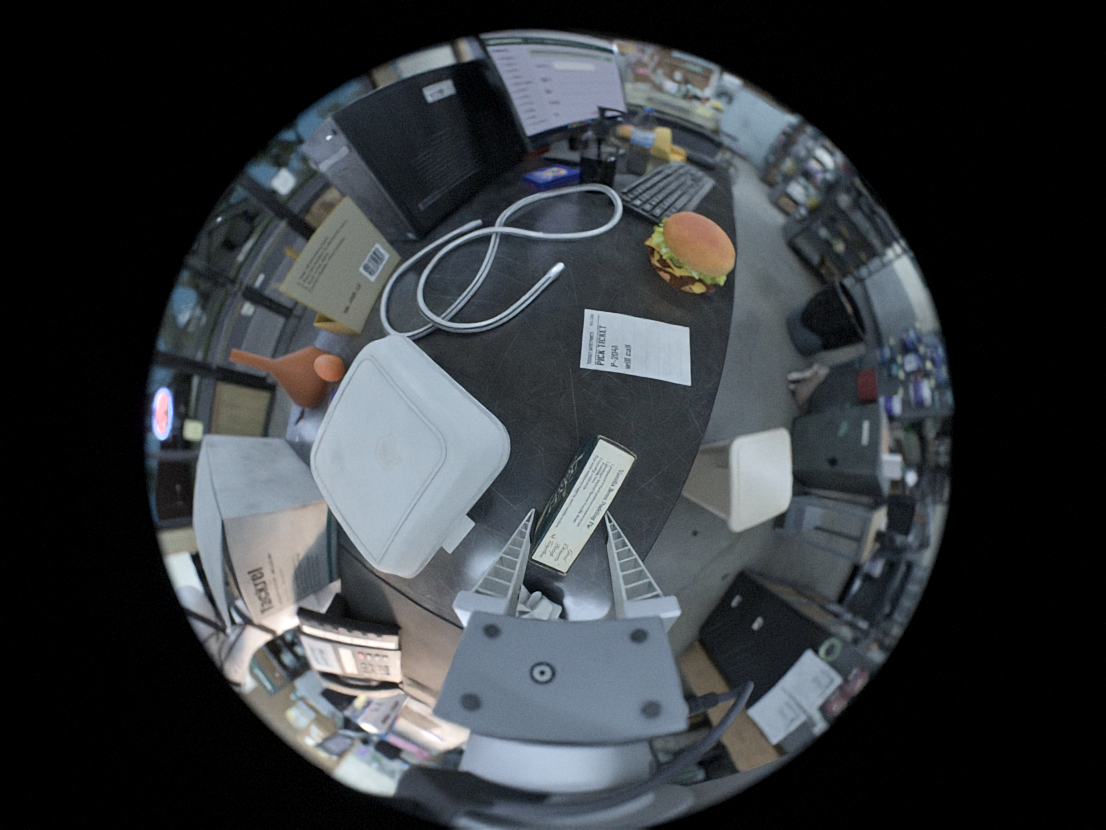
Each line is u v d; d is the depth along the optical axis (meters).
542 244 0.259
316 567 0.204
